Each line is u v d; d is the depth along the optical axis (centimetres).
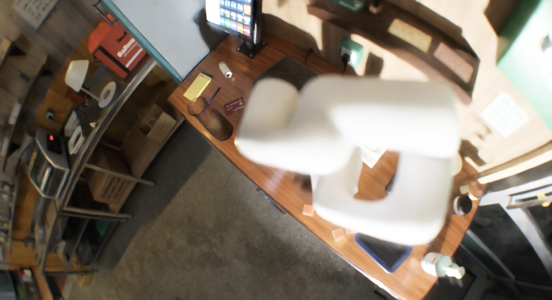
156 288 151.6
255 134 27.6
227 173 171.2
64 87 99.9
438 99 15.6
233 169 171.2
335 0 40.4
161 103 176.9
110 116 105.5
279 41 87.7
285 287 136.7
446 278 110.6
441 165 20.7
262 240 150.5
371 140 21.9
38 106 84.9
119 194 154.3
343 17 38.5
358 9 38.4
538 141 24.6
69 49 87.7
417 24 35.0
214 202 166.1
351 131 22.4
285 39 86.2
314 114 23.1
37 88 76.6
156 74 170.5
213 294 143.2
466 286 102.0
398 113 18.1
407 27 35.1
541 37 8.7
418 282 50.6
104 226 164.3
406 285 51.4
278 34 86.1
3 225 57.9
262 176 71.4
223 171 172.3
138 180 159.9
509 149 36.6
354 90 21.3
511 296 77.1
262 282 140.7
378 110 19.4
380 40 34.9
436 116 15.7
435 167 20.9
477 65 29.6
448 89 15.8
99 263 169.7
